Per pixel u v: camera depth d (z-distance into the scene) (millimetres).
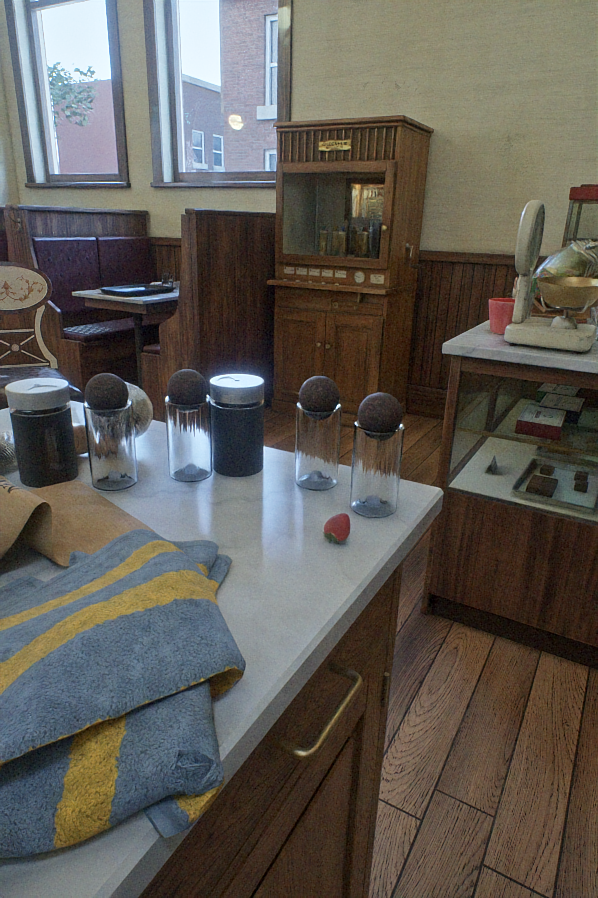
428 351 3814
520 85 3129
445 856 1195
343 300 3487
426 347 3812
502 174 3298
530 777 1373
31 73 4857
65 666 309
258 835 487
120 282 4422
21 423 608
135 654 326
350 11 3433
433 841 1223
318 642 419
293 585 478
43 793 276
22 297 2815
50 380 642
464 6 3147
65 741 296
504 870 1172
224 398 644
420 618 1917
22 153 5071
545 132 3137
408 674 1676
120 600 360
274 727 468
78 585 417
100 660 315
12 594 449
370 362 3487
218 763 293
